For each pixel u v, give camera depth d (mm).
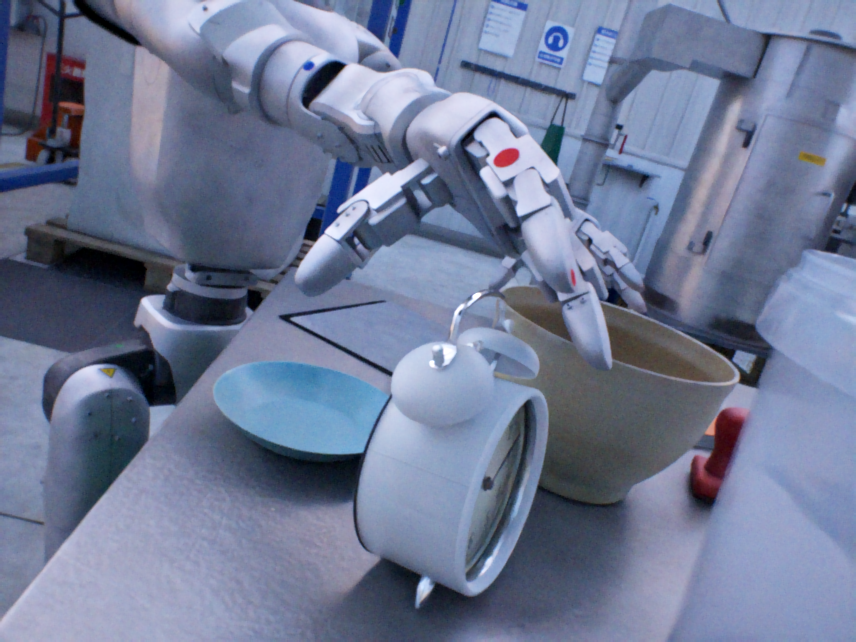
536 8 5458
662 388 375
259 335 555
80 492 701
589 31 5516
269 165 708
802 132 2866
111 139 2746
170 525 311
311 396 461
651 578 378
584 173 3800
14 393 1925
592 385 382
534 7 5456
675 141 5778
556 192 278
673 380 373
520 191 277
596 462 404
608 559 384
